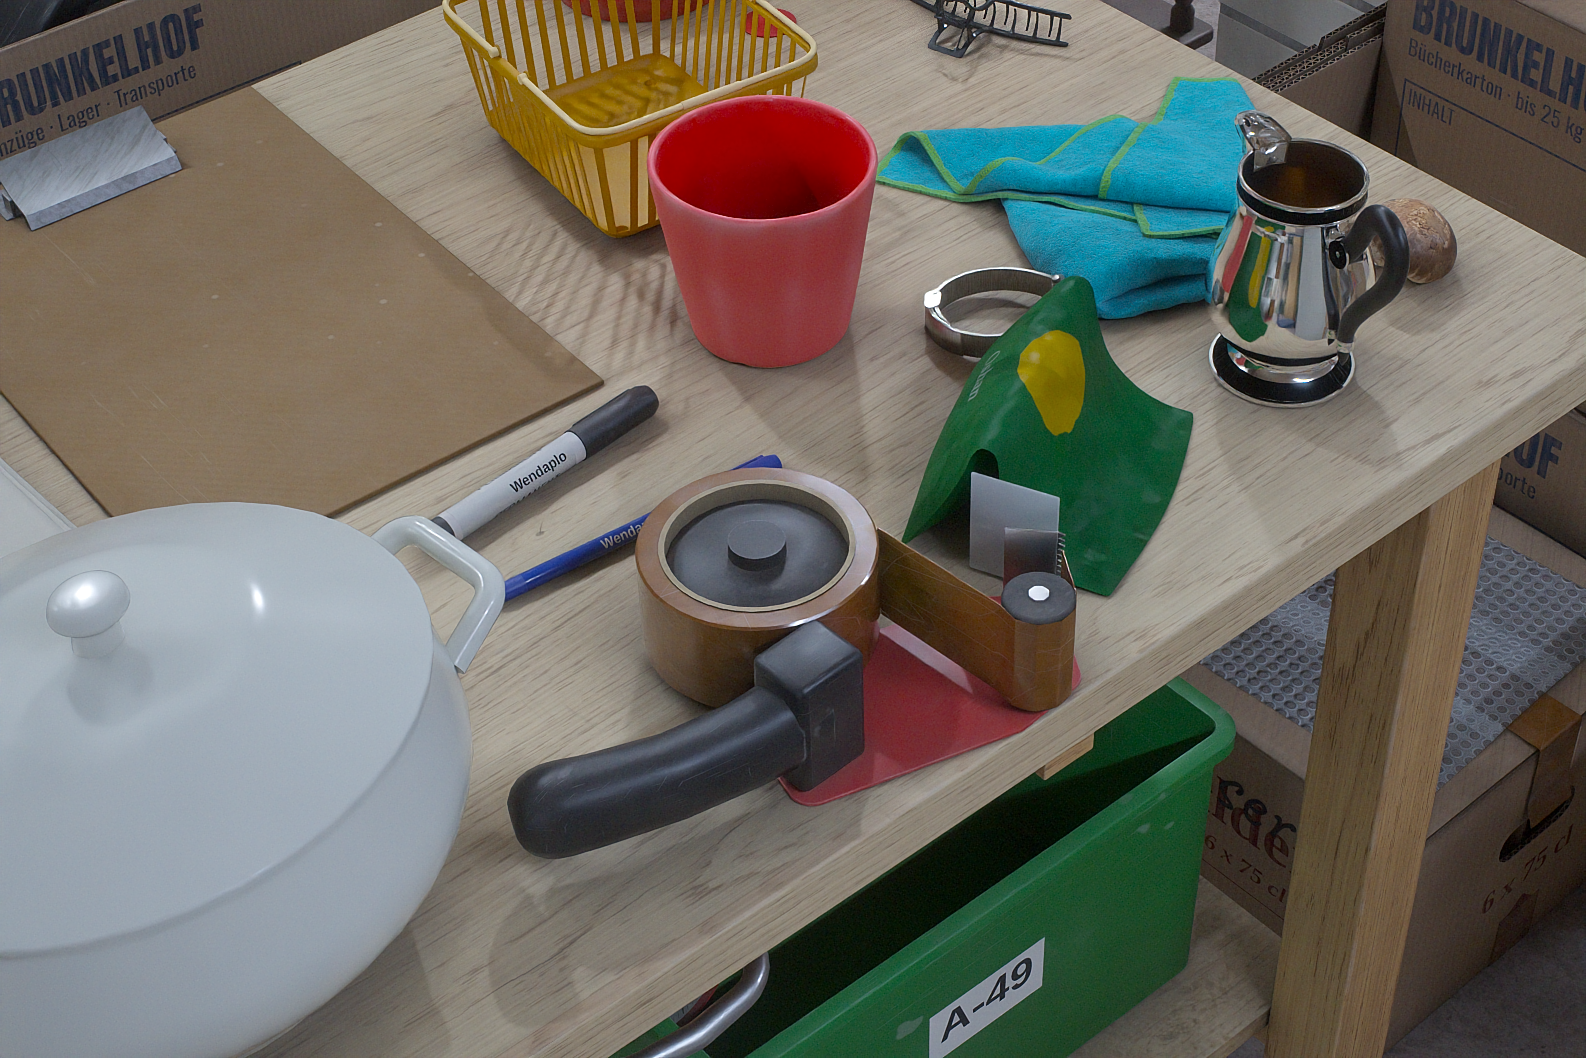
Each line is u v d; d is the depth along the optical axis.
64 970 0.831
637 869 1.002
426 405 1.218
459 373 1.235
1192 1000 1.643
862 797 1.027
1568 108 1.791
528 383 1.228
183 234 1.330
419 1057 0.938
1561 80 1.785
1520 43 1.799
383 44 1.472
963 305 1.269
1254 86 1.410
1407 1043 1.905
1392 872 1.506
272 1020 0.877
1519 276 1.273
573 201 1.321
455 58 1.458
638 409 1.196
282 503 1.168
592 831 0.976
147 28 2.401
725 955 0.988
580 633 1.103
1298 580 1.142
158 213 1.346
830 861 1.004
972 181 1.324
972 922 1.415
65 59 2.362
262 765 0.861
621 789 0.973
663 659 1.060
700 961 0.979
